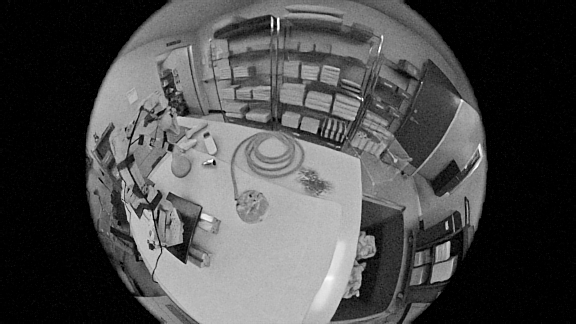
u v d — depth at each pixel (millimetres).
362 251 521
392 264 309
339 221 263
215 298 107
